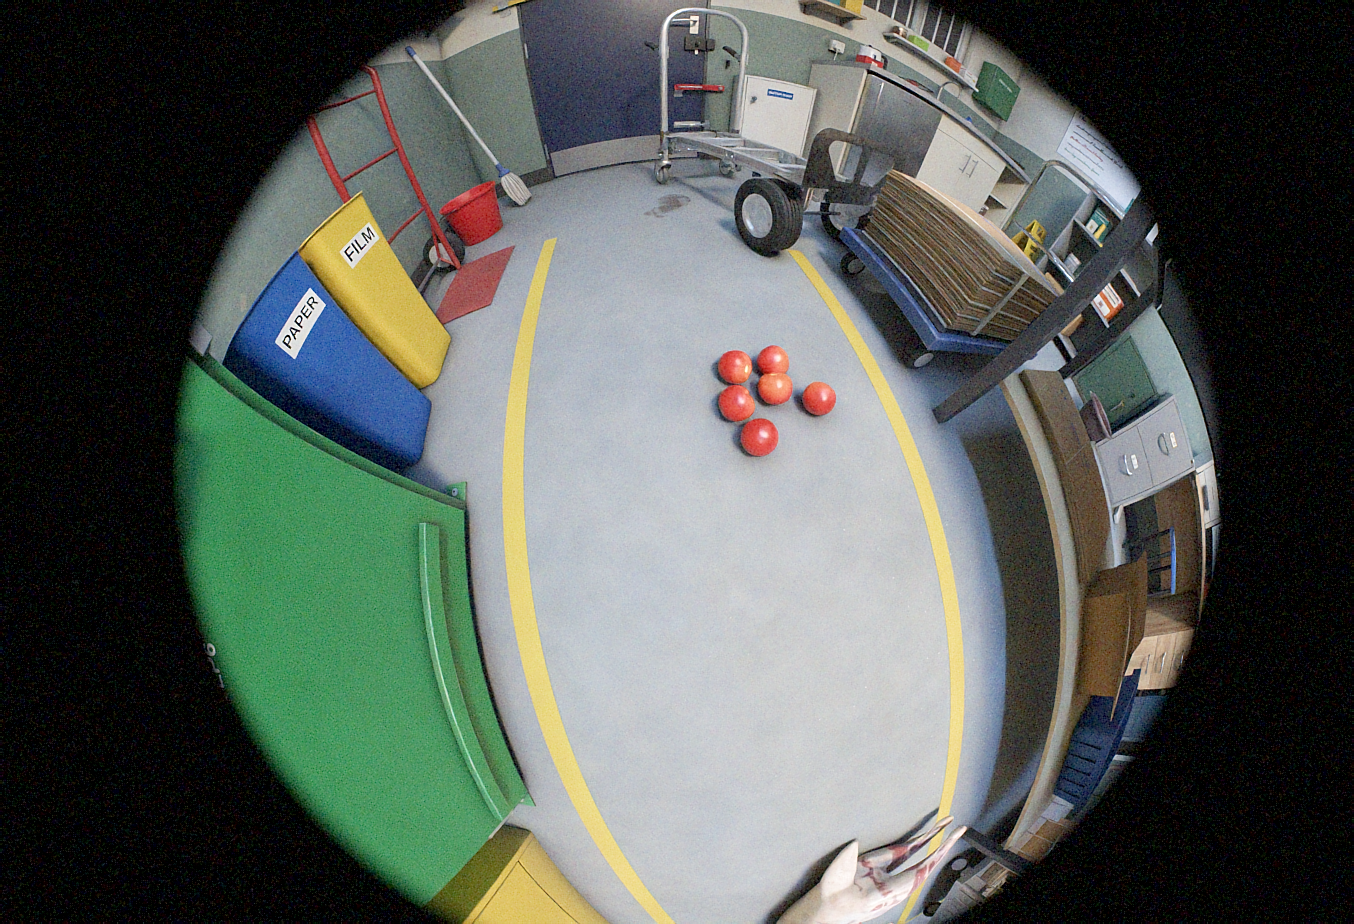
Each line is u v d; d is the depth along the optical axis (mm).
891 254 555
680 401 577
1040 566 460
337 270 180
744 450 547
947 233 362
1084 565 235
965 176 743
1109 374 492
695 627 441
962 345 499
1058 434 326
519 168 978
